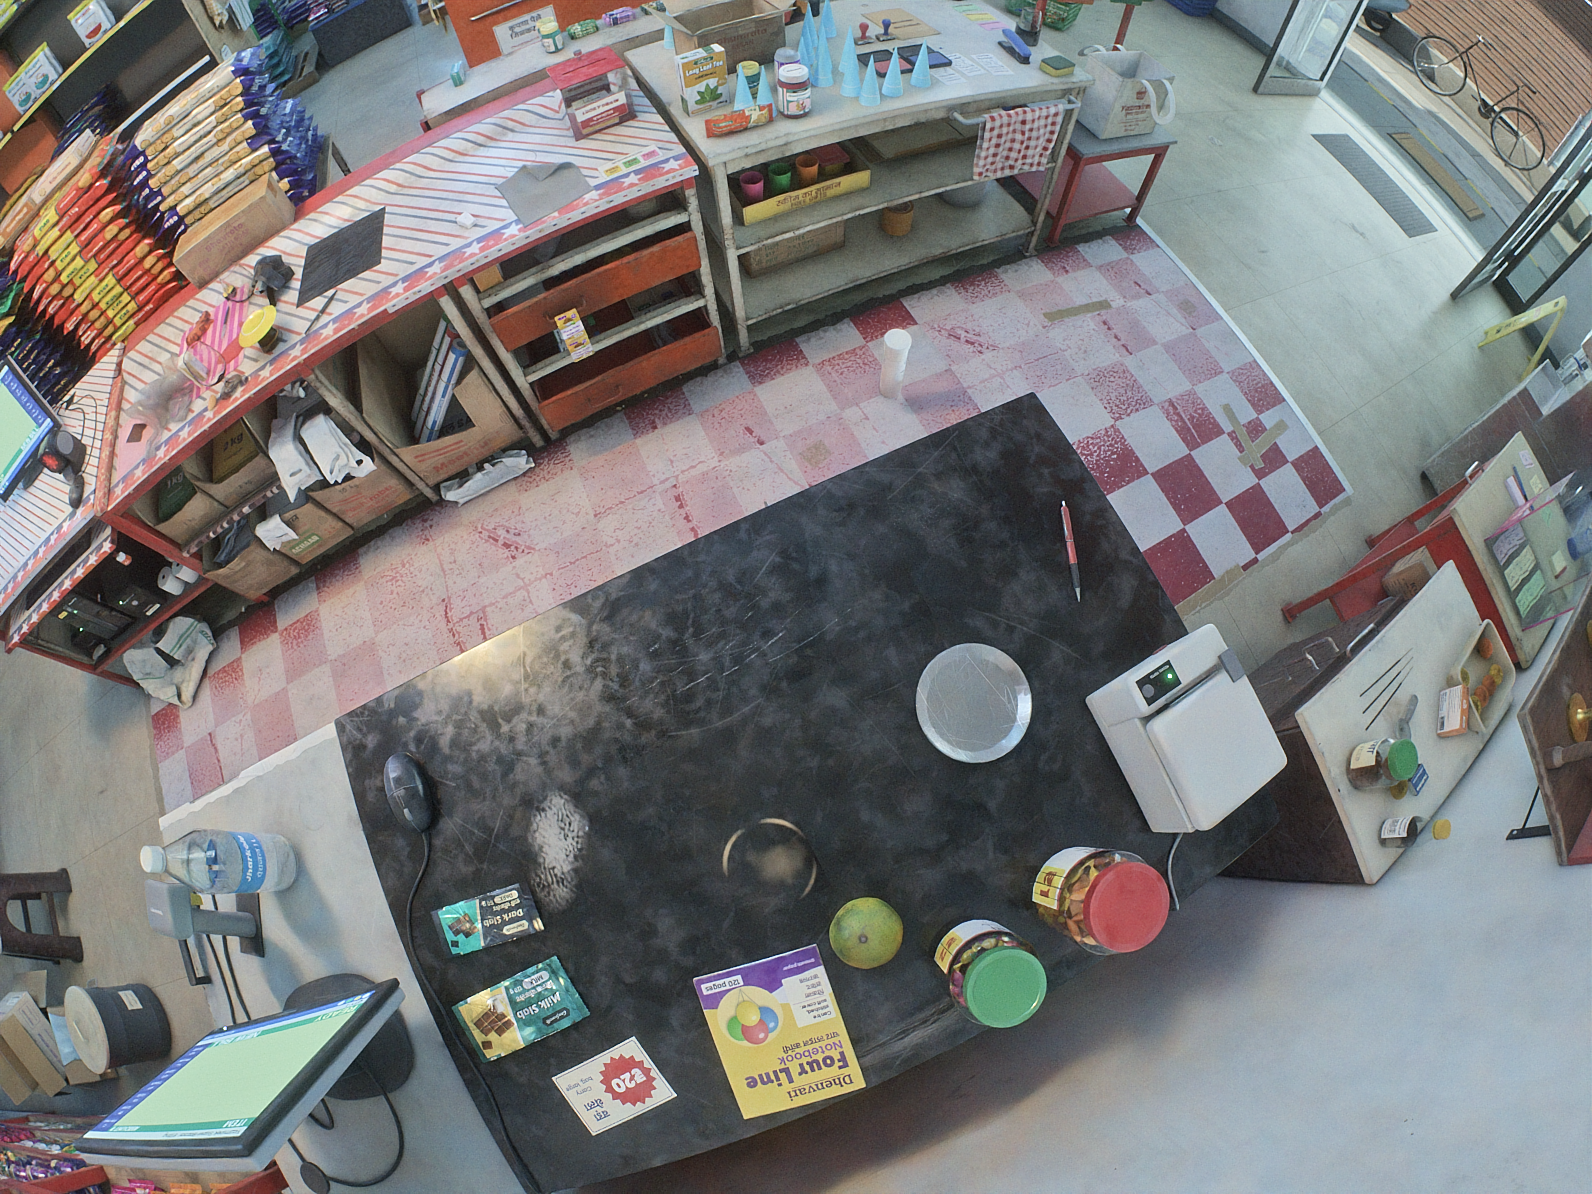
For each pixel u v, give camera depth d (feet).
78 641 4.723
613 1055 2.168
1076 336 6.863
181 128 3.245
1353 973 2.116
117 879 4.976
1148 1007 3.161
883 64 4.767
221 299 4.290
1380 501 6.181
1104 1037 3.124
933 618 2.706
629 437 6.539
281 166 4.314
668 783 2.521
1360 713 2.914
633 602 2.756
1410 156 9.045
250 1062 1.443
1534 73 7.643
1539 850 1.626
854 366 6.744
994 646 2.662
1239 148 8.347
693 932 2.337
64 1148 1.962
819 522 2.850
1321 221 7.817
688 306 5.765
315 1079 1.332
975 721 2.563
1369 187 8.323
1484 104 9.711
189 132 3.343
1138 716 2.188
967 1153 2.633
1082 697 2.584
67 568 3.798
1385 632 3.058
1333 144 8.722
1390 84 10.831
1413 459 6.374
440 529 6.286
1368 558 5.198
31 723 5.584
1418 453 6.404
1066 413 6.534
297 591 6.120
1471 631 3.020
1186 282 7.187
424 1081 2.121
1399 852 2.639
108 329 4.209
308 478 4.857
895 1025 2.202
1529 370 6.376
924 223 6.846
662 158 4.405
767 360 6.792
